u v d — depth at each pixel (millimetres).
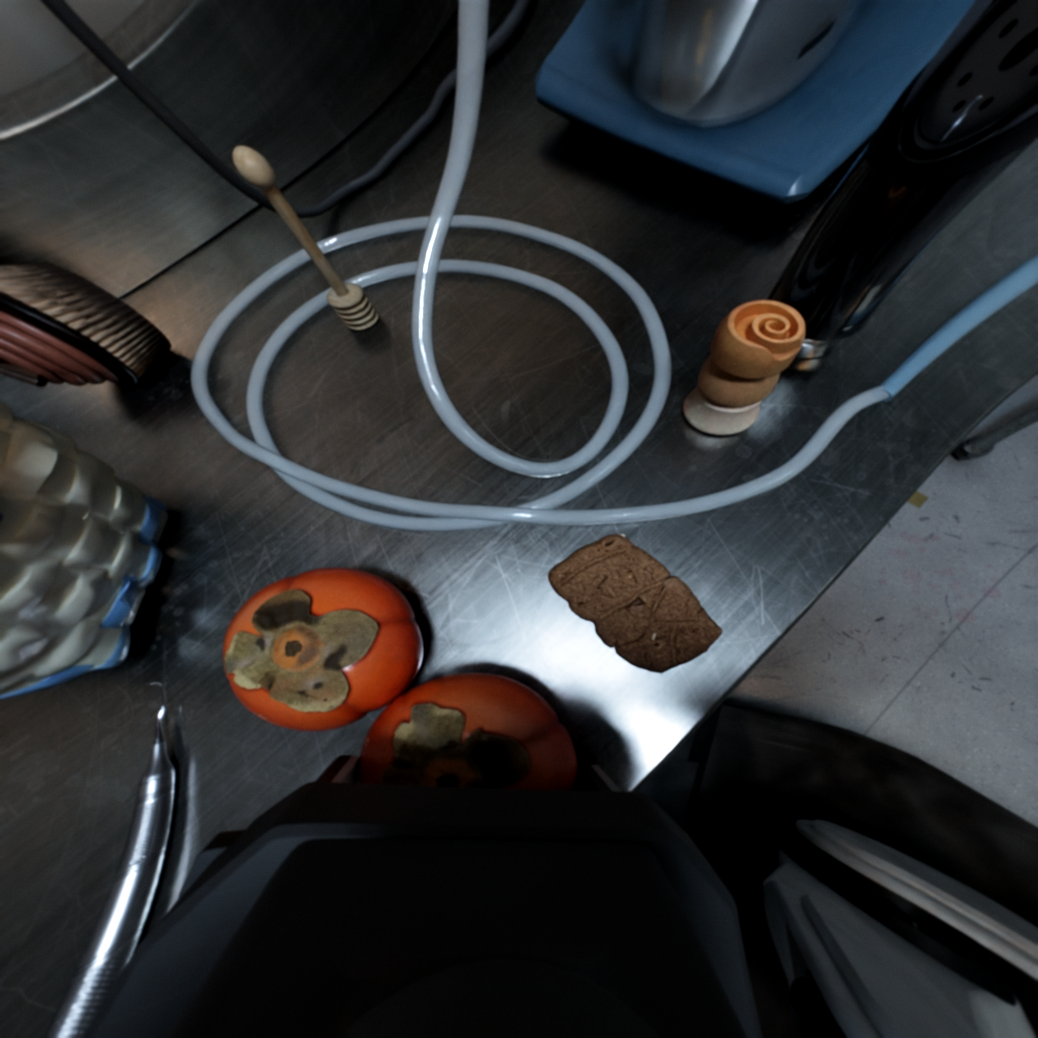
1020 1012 615
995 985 609
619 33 329
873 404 268
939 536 1064
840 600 1041
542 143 357
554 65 330
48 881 234
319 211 339
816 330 251
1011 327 275
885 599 1033
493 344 303
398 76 379
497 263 324
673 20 279
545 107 347
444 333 309
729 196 325
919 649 996
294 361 313
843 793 788
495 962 72
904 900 623
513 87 374
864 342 281
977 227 297
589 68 327
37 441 202
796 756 809
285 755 237
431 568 261
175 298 341
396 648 208
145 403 314
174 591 270
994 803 779
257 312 330
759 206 320
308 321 323
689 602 236
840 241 204
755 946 751
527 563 257
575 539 259
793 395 274
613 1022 71
